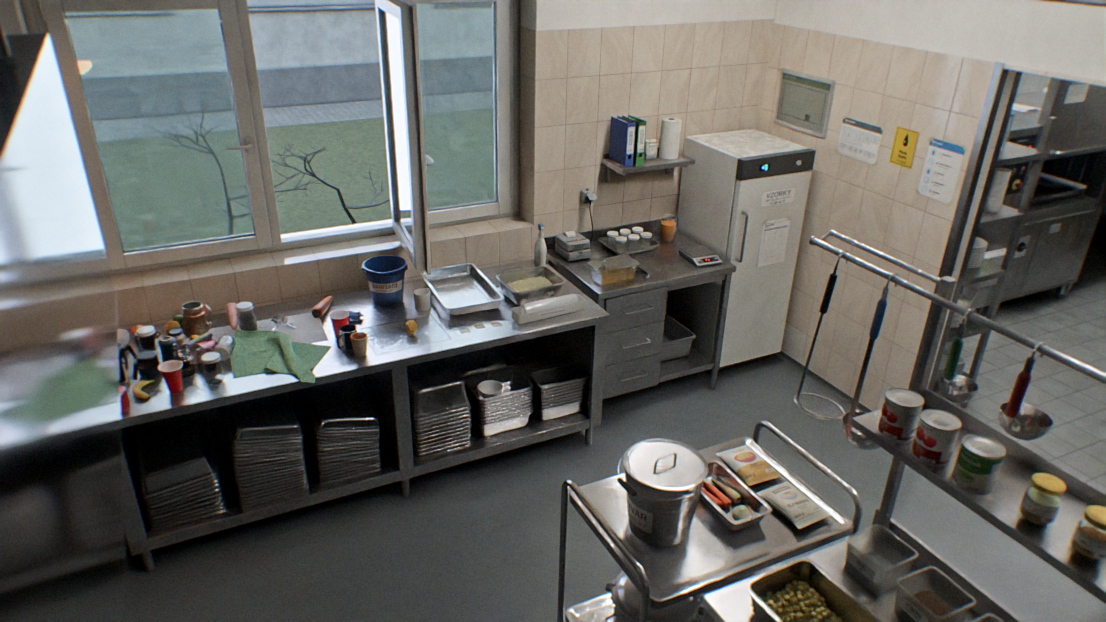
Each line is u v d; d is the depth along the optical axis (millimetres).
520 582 3653
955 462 2097
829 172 4843
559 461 4457
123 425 3295
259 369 3633
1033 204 5955
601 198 5006
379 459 4030
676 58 4825
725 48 4950
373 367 3701
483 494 4195
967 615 2412
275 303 4351
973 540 3959
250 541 3860
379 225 4690
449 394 4061
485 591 3602
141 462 3606
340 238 4570
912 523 4059
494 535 3923
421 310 4193
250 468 3715
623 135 4664
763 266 4996
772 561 2642
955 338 2187
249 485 3744
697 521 2799
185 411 3388
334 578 3657
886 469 4449
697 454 2705
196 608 3492
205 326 3928
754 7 4924
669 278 4575
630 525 2739
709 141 4931
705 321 5202
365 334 3761
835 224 4877
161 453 3649
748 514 2769
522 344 4817
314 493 3867
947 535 3987
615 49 4619
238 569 3698
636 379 4780
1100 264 7134
